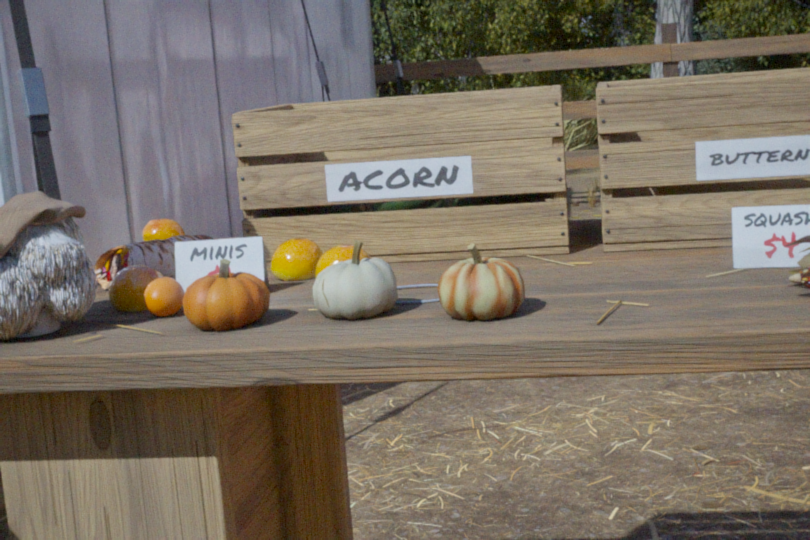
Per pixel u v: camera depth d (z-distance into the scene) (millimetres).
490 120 1575
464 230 1606
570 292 1338
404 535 2996
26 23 2937
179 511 1324
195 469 1312
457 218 1604
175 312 1369
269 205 1636
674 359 1112
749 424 3670
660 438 3599
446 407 4093
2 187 3173
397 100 1897
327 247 1635
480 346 1138
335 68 7270
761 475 3229
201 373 1185
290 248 1543
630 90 1542
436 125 1586
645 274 1413
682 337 1107
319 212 1660
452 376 1147
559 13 14849
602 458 3459
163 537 1332
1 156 3150
